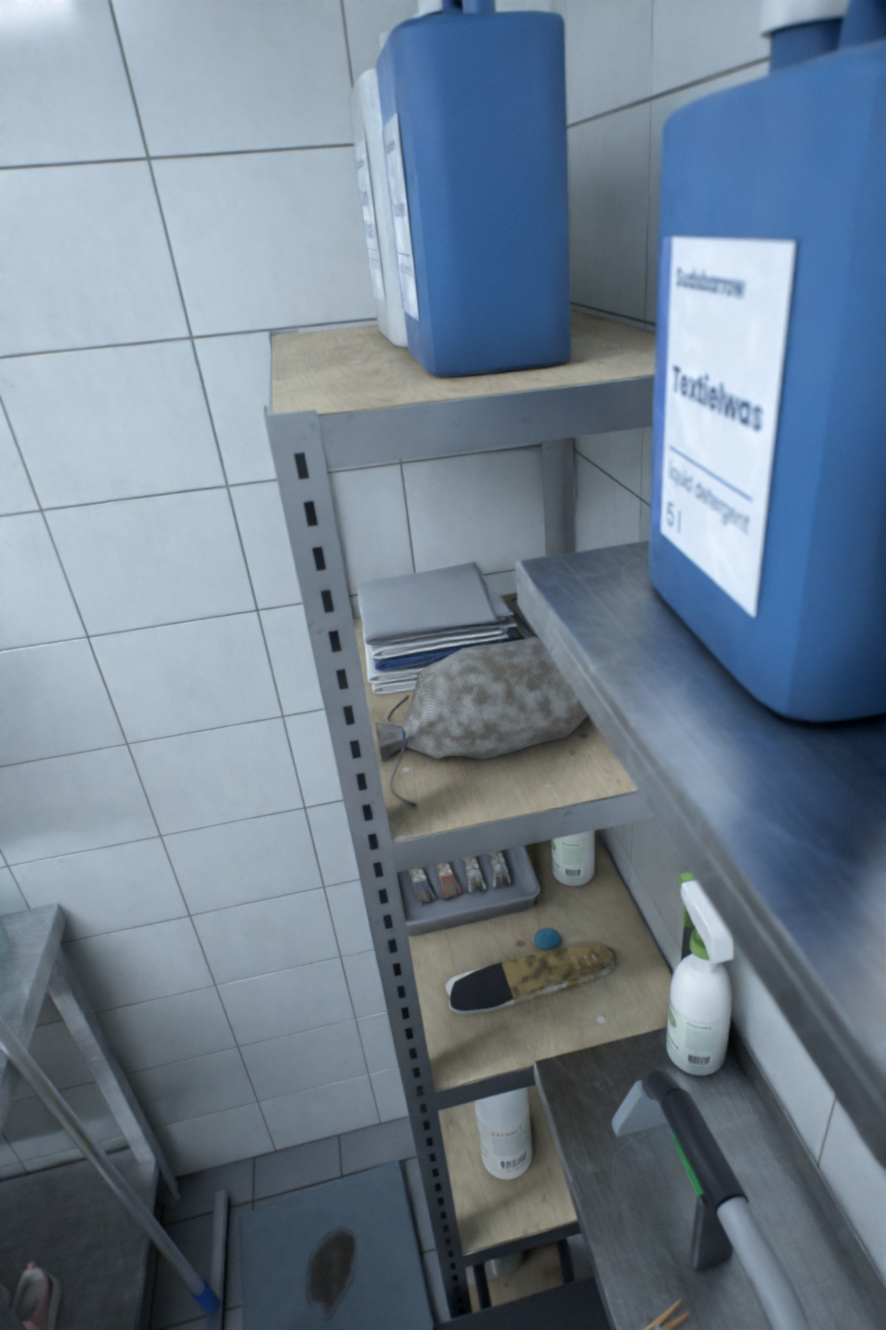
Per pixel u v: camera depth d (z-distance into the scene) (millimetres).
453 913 1212
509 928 1229
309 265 1031
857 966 241
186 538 1163
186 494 1133
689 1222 805
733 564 361
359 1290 1598
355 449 606
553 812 828
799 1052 808
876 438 283
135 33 886
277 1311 1578
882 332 266
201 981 1584
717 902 302
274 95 939
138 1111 1653
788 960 254
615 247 903
